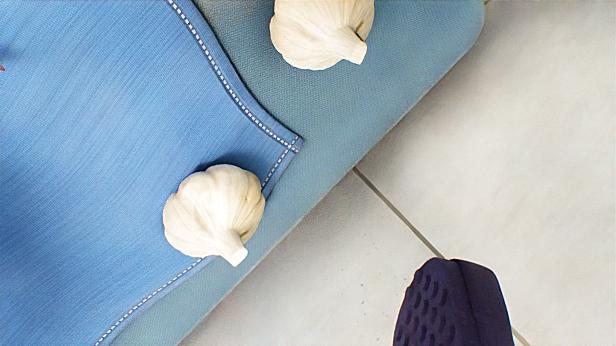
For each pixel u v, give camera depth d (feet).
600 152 1.414
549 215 1.412
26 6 1.077
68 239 1.349
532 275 1.377
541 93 1.544
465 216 1.509
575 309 1.306
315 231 1.703
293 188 1.574
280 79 1.393
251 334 1.668
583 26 1.563
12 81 1.131
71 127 1.225
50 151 1.230
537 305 1.346
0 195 1.230
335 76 1.456
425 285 0.420
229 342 1.692
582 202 1.388
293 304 1.643
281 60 1.369
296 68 1.397
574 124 1.471
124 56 1.198
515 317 1.358
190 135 1.351
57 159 1.245
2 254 1.297
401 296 1.505
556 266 1.360
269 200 1.558
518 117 1.548
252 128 1.412
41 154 1.225
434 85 1.708
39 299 1.392
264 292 1.703
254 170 1.475
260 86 1.378
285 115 1.448
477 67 1.665
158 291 1.531
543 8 1.640
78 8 1.115
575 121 1.472
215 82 1.311
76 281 1.411
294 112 1.456
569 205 1.400
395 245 1.569
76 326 1.472
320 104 1.478
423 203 1.578
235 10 1.262
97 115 1.236
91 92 1.207
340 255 1.634
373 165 1.699
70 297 1.424
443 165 1.595
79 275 1.407
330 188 1.642
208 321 1.754
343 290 1.588
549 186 1.439
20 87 1.143
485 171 1.532
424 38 1.518
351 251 1.623
